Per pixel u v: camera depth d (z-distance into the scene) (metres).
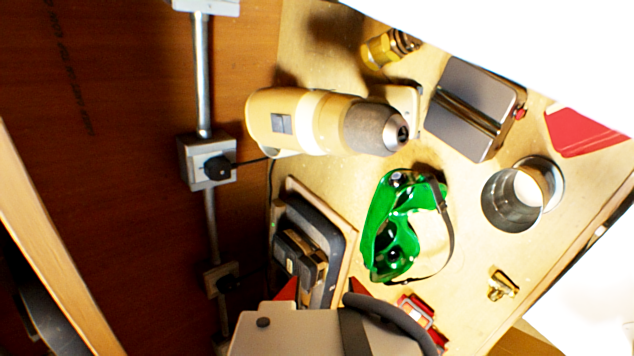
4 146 0.160
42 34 0.278
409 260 0.520
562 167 0.336
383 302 0.148
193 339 0.819
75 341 0.298
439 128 0.364
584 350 0.555
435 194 0.384
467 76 0.319
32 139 0.325
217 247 0.656
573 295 0.527
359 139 0.249
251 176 0.644
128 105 0.388
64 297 0.246
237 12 0.380
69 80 0.321
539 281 0.411
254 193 0.681
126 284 0.558
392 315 0.144
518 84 0.325
